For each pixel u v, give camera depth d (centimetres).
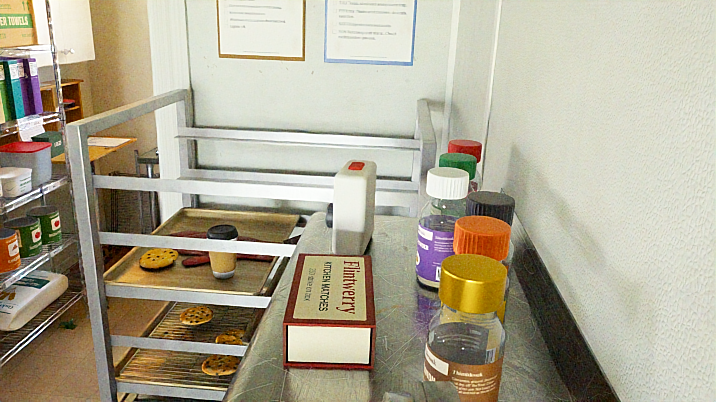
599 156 36.3
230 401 36.7
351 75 147.1
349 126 151.3
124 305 357.1
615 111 34.1
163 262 123.3
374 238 63.9
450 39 141.8
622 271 31.6
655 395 26.9
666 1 28.3
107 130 421.9
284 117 152.1
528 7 60.2
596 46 38.1
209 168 158.6
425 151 94.7
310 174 156.5
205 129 148.3
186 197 155.0
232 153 156.6
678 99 26.4
